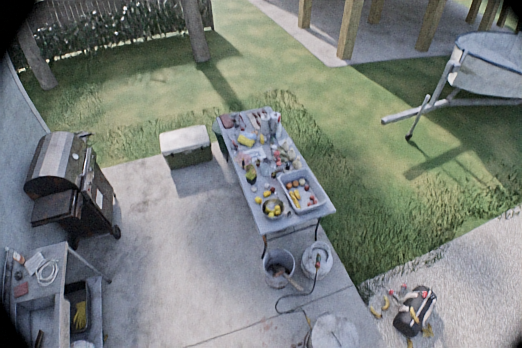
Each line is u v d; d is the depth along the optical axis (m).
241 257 2.850
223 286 2.636
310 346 1.815
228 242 2.966
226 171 3.698
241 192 3.451
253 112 3.396
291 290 2.623
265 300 2.553
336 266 2.798
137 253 2.846
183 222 3.130
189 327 2.364
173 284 2.633
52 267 1.807
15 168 2.178
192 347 2.249
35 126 2.687
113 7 6.200
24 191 2.091
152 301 2.508
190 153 3.563
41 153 2.252
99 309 2.206
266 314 2.465
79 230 2.728
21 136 2.374
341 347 1.661
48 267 1.806
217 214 3.215
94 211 2.595
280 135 3.022
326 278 2.709
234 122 3.250
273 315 2.460
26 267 1.771
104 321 2.347
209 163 3.798
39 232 2.354
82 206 2.293
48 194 2.223
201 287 2.623
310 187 2.551
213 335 2.326
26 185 2.060
